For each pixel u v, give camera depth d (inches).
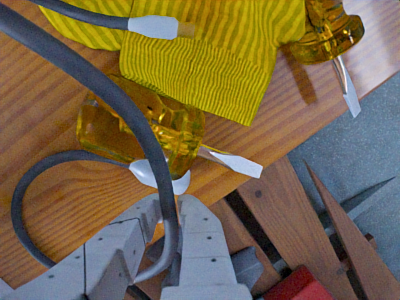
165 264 5.44
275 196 17.51
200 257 3.21
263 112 6.94
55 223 6.90
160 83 5.73
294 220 18.50
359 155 19.15
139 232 4.04
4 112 5.78
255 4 4.95
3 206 6.48
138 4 5.27
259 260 19.13
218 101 6.46
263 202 17.49
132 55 5.57
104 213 7.06
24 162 6.24
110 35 5.53
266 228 18.25
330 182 20.21
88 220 7.04
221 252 3.27
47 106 5.94
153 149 3.87
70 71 2.82
